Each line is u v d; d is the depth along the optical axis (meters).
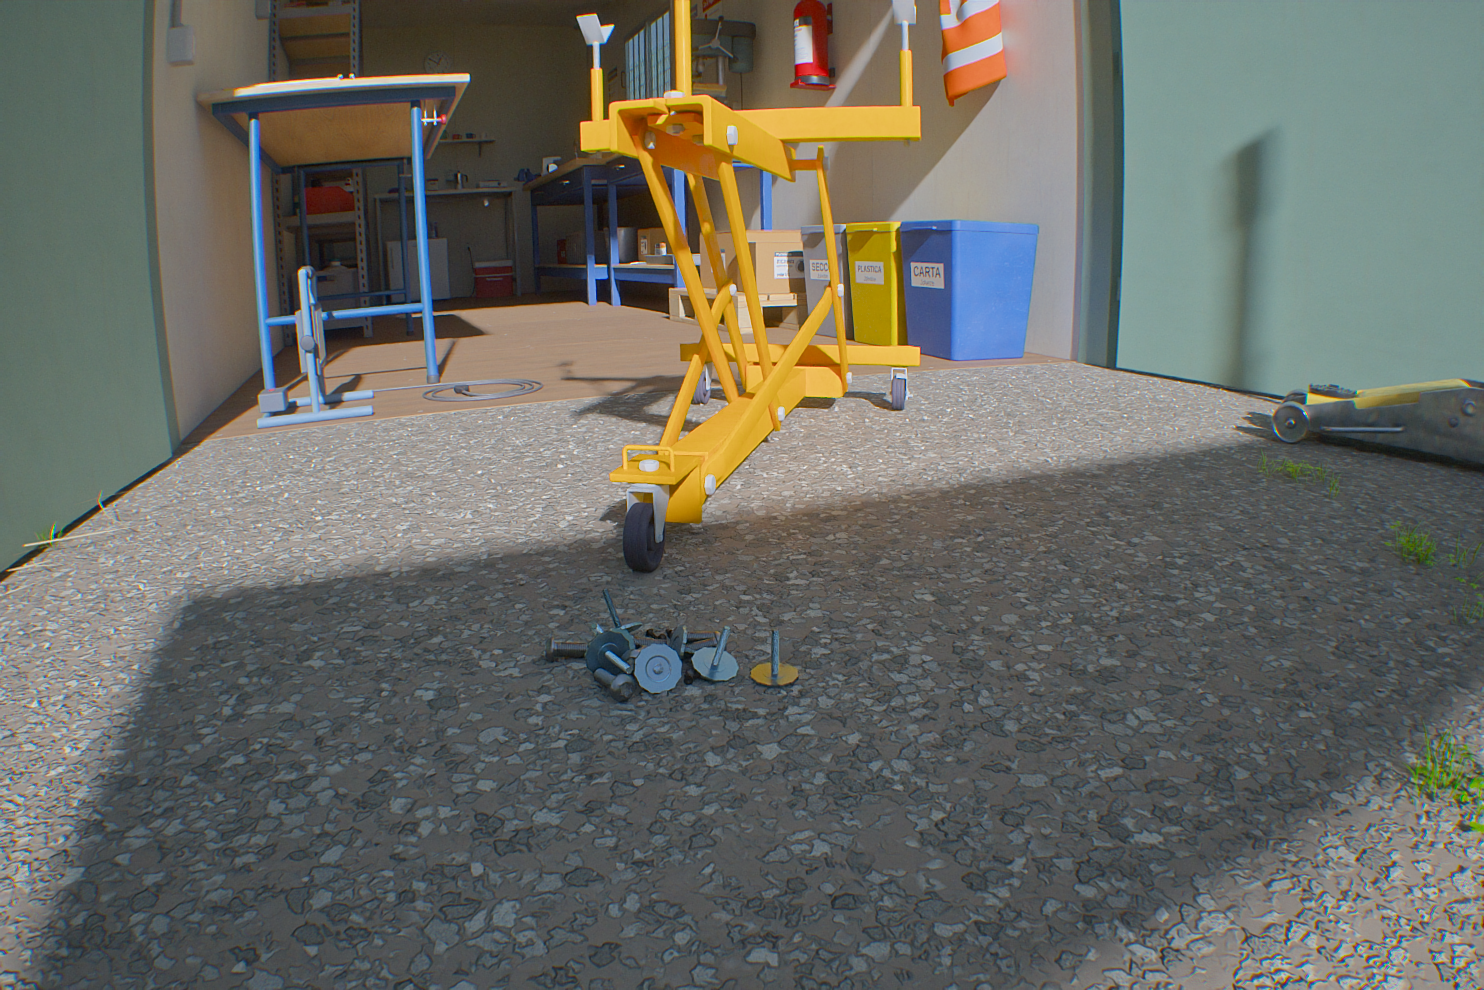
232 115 1.974
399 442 1.494
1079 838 0.447
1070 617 0.736
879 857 0.445
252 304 2.664
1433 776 0.435
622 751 0.553
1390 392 1.312
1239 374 1.941
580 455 1.362
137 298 1.253
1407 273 1.505
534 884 0.426
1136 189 2.081
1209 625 0.703
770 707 0.606
